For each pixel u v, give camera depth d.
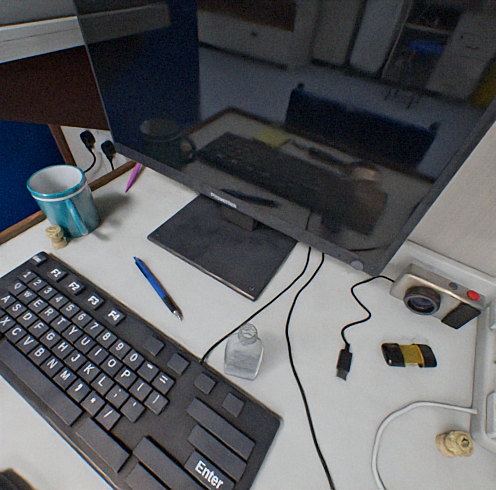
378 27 0.210
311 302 0.434
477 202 0.388
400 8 0.197
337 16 0.219
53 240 0.454
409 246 0.459
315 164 0.307
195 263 0.453
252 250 0.479
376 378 0.366
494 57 0.187
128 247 0.480
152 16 0.303
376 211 0.302
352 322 0.417
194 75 0.320
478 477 0.306
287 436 0.318
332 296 0.444
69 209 0.415
